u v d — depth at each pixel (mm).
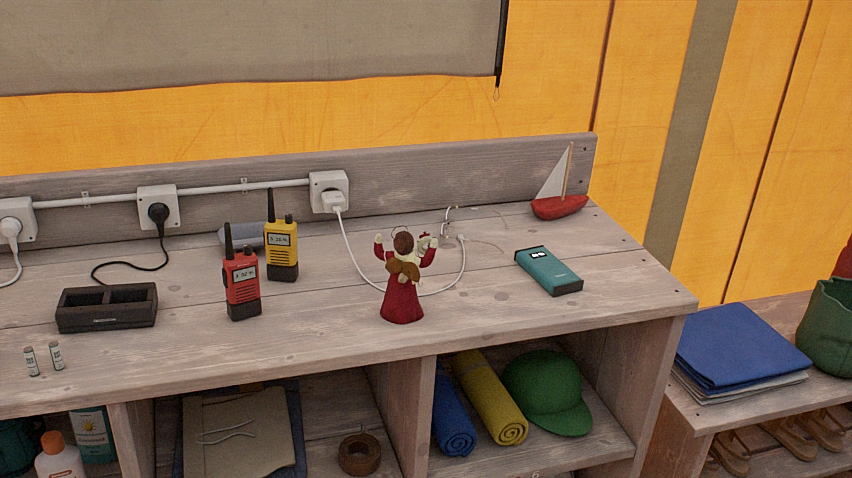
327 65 1500
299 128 1559
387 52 1526
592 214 1662
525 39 1611
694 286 2164
